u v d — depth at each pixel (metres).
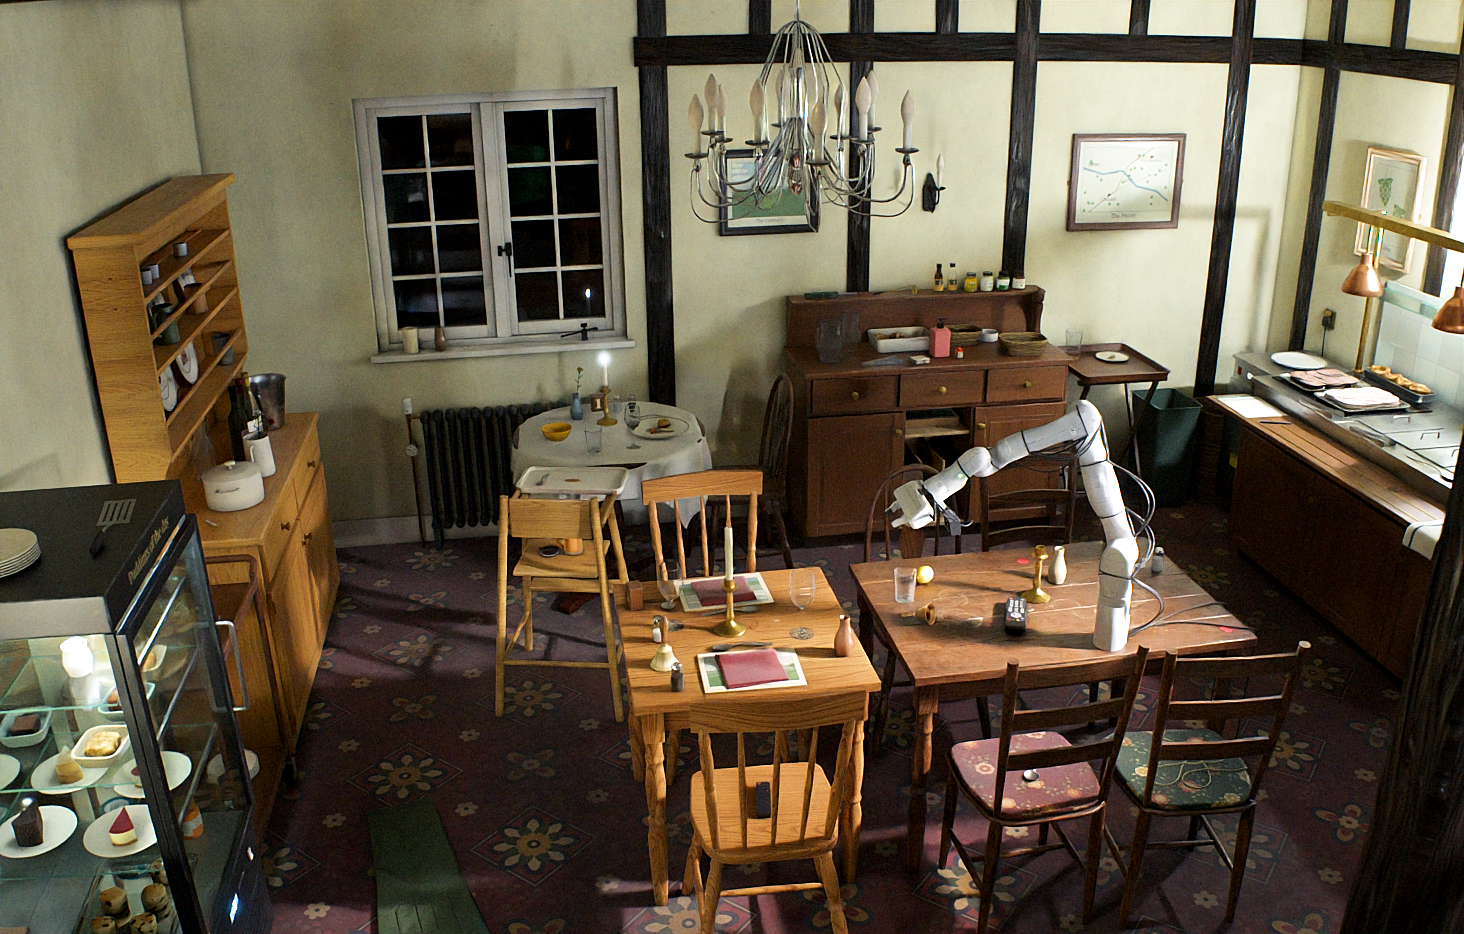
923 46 5.567
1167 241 6.137
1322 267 5.895
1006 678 3.051
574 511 4.359
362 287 5.578
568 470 4.875
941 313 6.036
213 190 4.471
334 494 5.923
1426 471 4.347
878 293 5.875
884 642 4.189
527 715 4.604
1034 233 6.007
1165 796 3.324
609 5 5.296
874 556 5.848
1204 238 6.163
